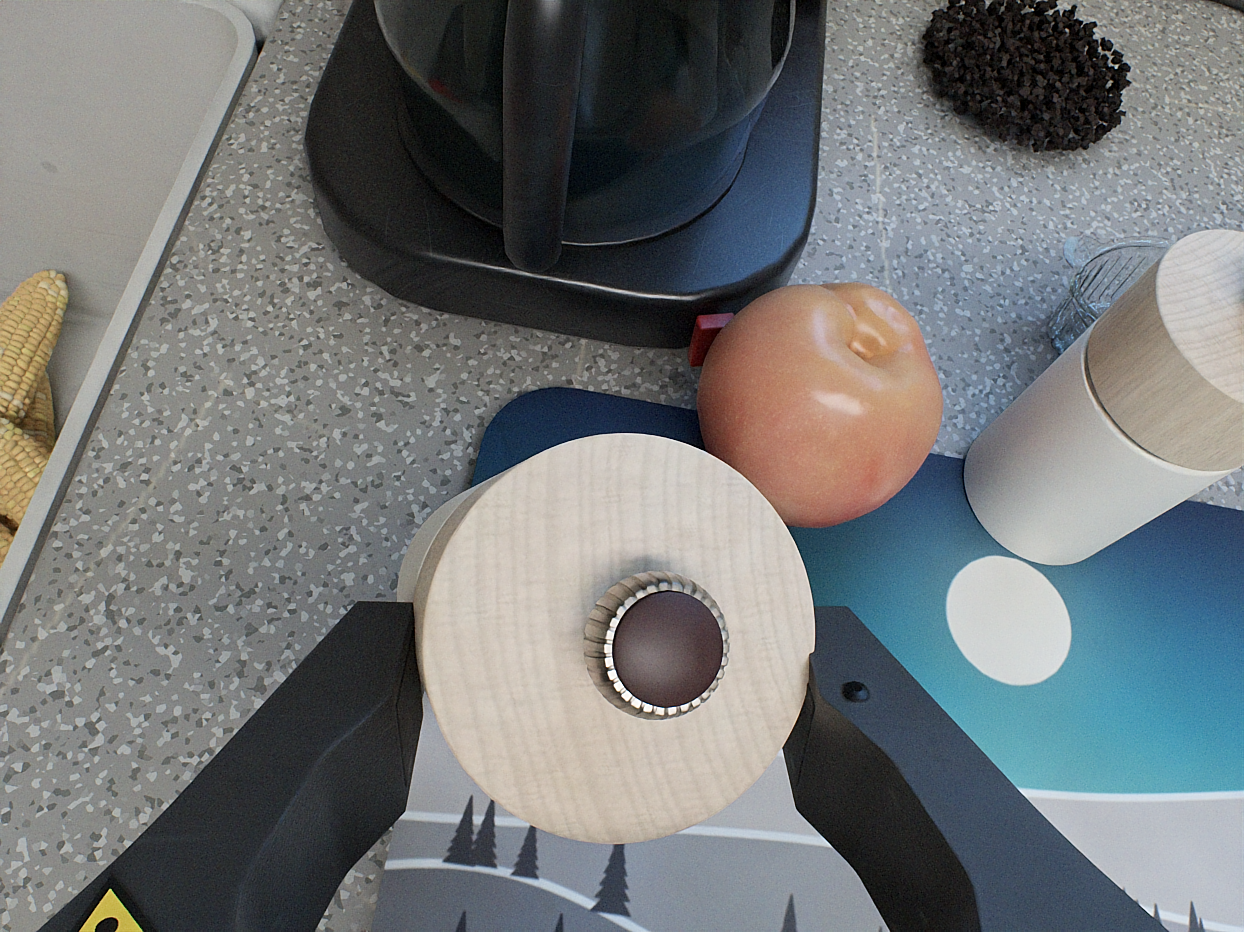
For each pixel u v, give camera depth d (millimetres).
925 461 346
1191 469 263
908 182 410
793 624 142
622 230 323
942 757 127
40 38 495
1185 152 444
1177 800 304
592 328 336
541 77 203
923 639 316
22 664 278
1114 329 260
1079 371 274
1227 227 427
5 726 270
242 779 117
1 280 697
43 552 293
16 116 548
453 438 329
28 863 256
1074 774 303
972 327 381
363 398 330
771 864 279
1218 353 234
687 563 135
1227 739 316
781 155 352
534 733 128
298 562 303
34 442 588
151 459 310
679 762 133
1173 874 294
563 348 350
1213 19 493
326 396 329
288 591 298
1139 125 448
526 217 243
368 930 261
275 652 290
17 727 270
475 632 128
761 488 280
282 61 391
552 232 252
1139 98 456
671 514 136
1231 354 234
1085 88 441
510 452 325
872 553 327
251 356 331
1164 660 325
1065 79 431
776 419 266
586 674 129
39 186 600
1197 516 352
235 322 336
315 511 311
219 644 288
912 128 425
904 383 270
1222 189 437
